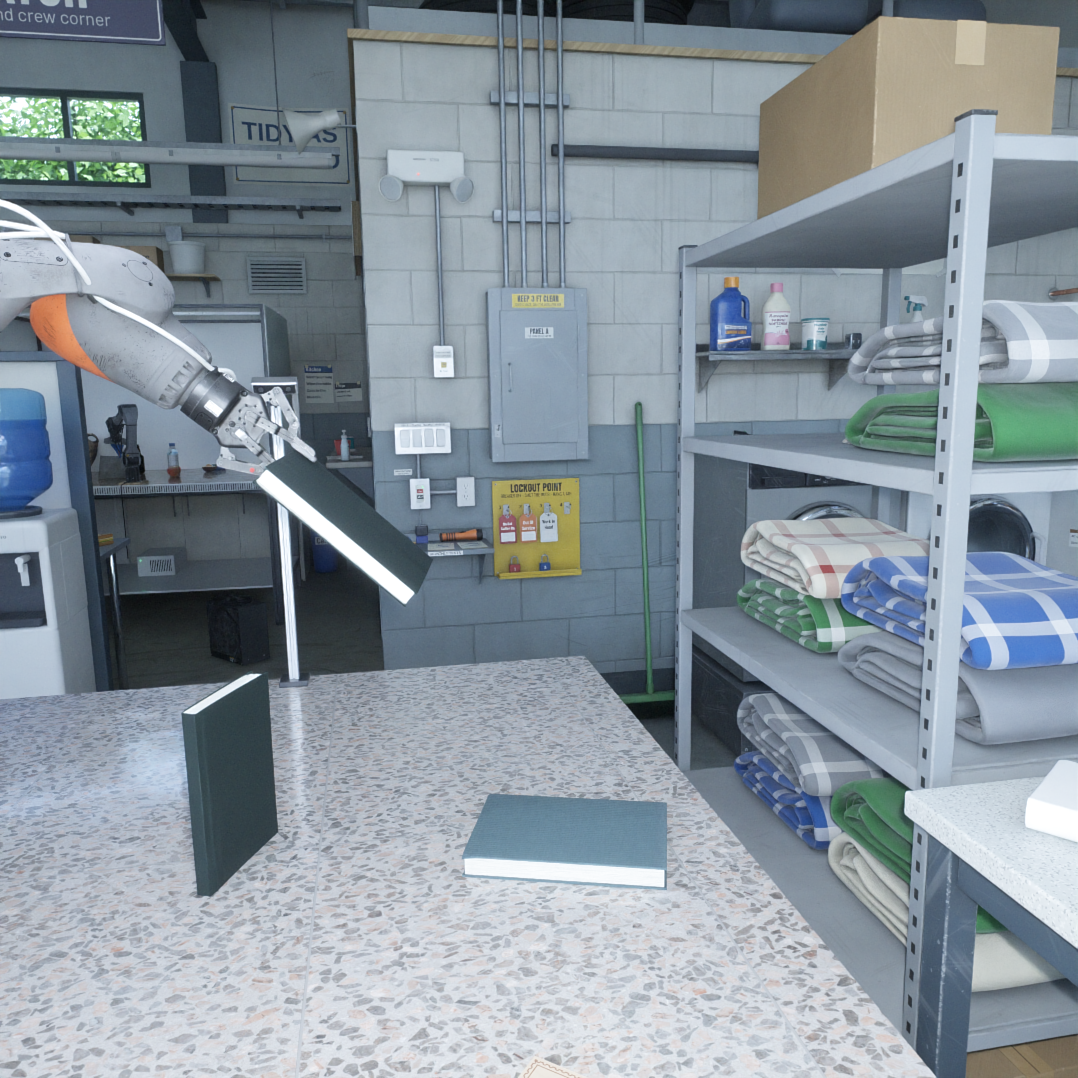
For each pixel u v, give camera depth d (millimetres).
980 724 1204
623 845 1145
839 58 1386
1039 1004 1238
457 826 1265
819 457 1312
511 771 1445
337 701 1789
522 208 3317
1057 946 835
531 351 3345
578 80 3337
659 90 3399
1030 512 3345
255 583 5267
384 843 1221
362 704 1769
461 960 967
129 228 6367
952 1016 1008
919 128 1316
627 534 3670
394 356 3376
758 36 3472
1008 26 1316
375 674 1956
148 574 5541
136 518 6149
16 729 1670
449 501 3507
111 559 3836
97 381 5815
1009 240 1561
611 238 3457
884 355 1332
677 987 917
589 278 3467
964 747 1182
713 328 3437
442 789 1384
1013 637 1172
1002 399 1130
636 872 1098
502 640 3643
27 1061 832
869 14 4158
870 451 1372
